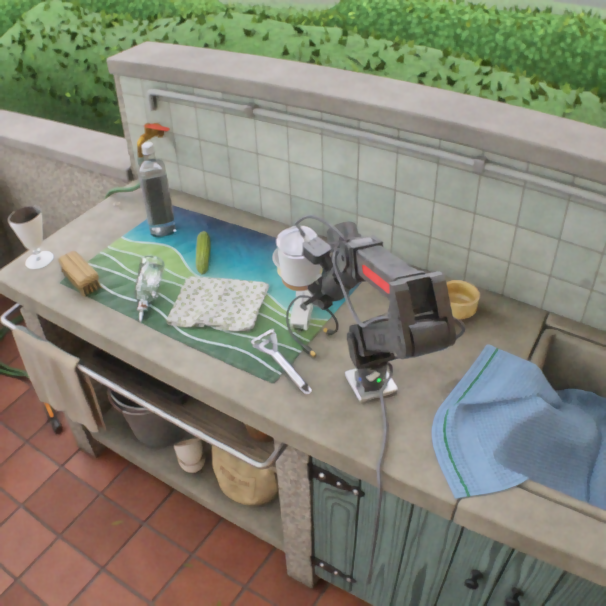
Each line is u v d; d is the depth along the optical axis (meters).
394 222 1.522
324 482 1.326
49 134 2.249
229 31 2.359
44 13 3.000
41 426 2.226
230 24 2.393
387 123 1.359
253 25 2.361
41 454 2.129
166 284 1.545
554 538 0.971
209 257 1.597
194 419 1.656
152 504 1.965
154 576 1.766
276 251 1.594
